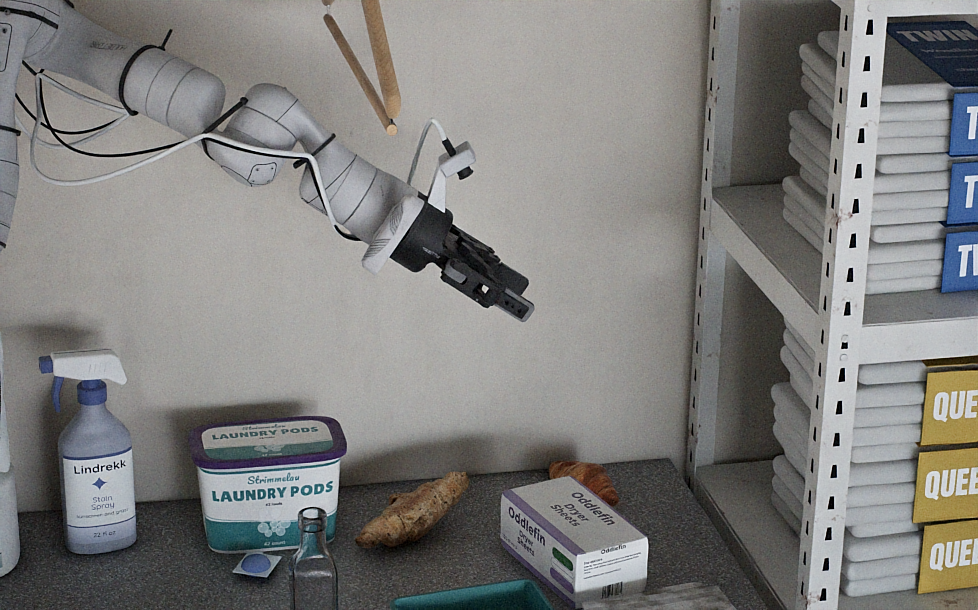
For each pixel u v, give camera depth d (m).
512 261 2.785
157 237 2.671
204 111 2.326
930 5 2.277
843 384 2.418
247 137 2.300
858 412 2.533
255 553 2.649
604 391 2.882
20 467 2.741
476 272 2.335
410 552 2.690
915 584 2.639
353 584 2.616
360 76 2.319
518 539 2.665
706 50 2.738
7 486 2.581
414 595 2.526
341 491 2.831
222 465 2.619
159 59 2.346
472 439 2.866
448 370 2.822
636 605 2.537
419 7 2.637
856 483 2.564
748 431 2.952
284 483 2.650
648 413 2.908
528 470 2.895
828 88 2.548
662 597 2.554
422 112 2.687
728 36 2.725
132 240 2.665
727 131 2.771
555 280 2.808
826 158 2.550
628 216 2.798
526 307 2.358
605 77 2.722
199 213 2.671
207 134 2.300
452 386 2.831
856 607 2.609
